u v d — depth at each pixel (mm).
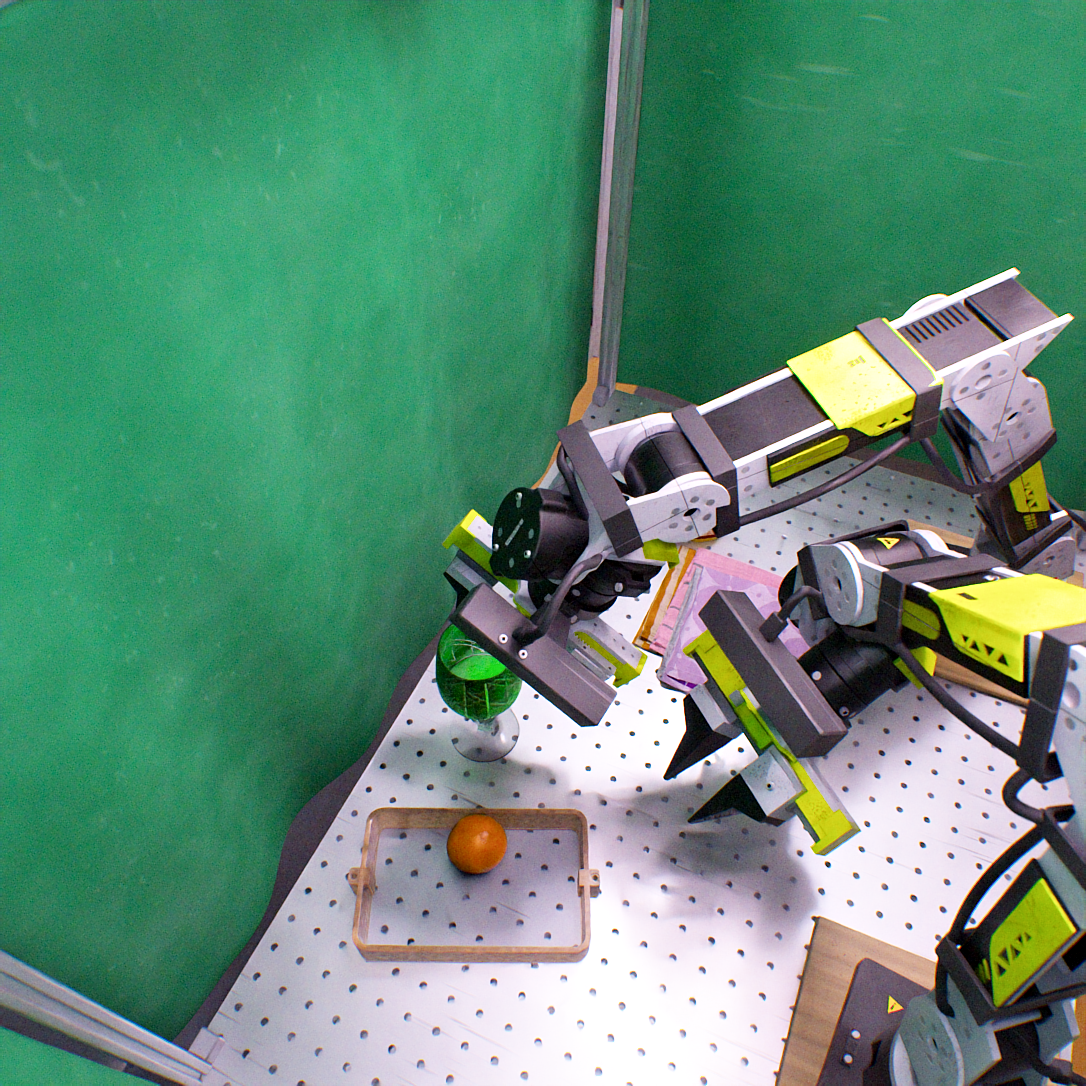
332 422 582
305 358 528
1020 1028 500
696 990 671
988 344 536
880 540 556
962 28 715
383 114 517
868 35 741
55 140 318
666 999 667
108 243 358
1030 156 766
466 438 848
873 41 743
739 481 548
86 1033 462
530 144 710
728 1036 649
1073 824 377
